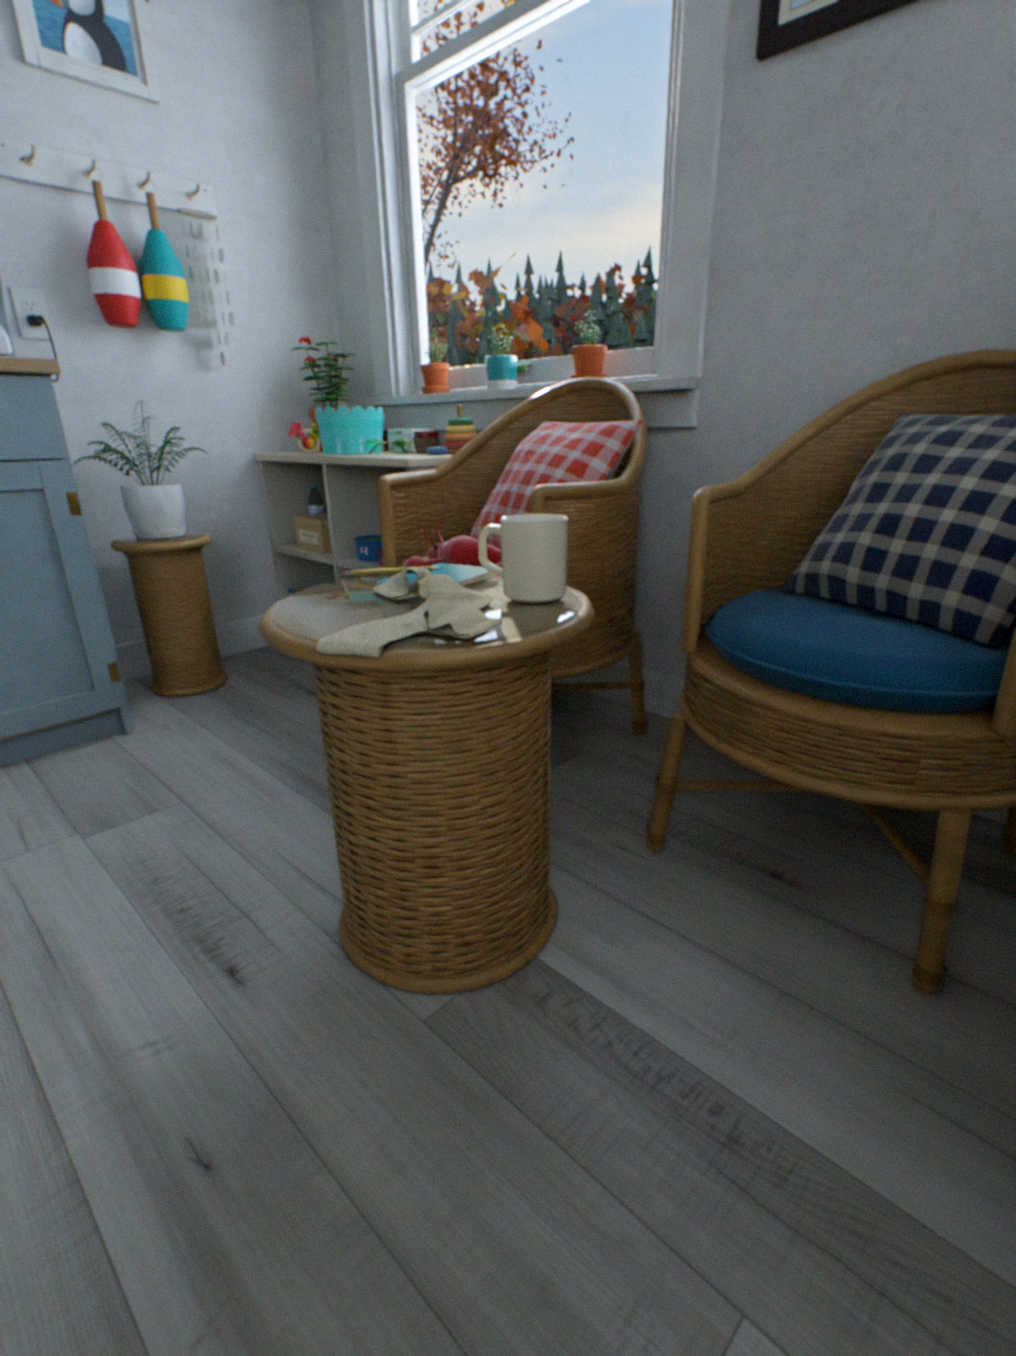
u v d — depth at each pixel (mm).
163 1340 555
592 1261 604
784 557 1266
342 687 775
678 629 1651
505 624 768
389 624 736
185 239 1852
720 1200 650
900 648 865
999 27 991
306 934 1001
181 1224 636
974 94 1029
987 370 1071
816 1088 758
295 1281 593
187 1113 740
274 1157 694
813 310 1260
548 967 934
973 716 839
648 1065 788
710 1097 750
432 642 707
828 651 875
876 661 843
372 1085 769
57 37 1600
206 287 1961
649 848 1180
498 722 790
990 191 1045
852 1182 664
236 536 2194
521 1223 633
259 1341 554
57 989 908
